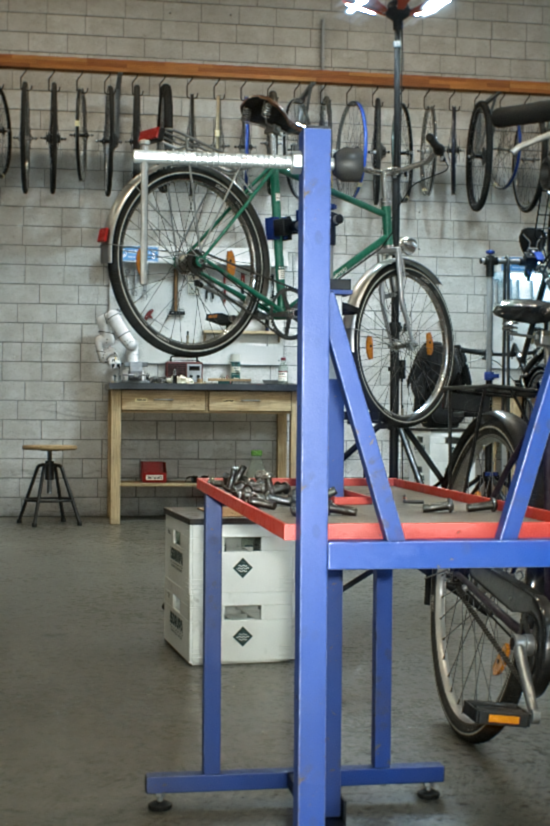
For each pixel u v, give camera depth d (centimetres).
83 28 826.0
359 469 858.3
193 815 220.9
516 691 245.8
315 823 135.9
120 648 374.4
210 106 839.9
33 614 434.5
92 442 829.3
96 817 219.3
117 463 774.3
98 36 827.7
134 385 771.2
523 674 221.4
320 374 135.5
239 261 827.1
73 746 265.3
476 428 267.1
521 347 873.7
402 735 276.7
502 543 139.0
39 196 822.5
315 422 135.5
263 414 847.4
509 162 873.5
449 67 866.1
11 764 251.4
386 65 858.9
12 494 821.4
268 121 463.4
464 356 813.5
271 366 848.0
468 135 854.0
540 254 692.1
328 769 201.6
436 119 864.9
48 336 824.1
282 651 355.9
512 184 874.0
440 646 298.1
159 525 770.0
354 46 855.2
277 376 848.7
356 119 855.9
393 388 658.7
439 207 865.8
